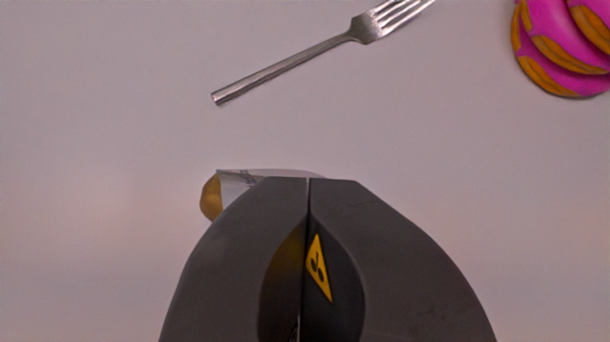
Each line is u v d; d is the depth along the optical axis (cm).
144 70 34.0
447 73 36.5
